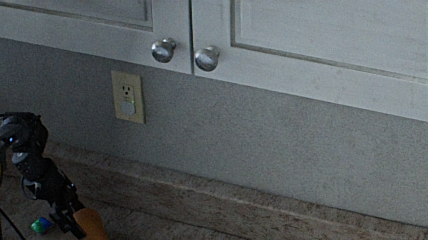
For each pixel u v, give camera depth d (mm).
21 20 1280
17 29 1292
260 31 1193
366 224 1763
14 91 1845
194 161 1824
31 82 1818
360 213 1793
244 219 1812
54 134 1884
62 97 1818
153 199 1847
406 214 1766
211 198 1803
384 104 1210
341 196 1780
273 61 1214
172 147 1817
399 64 1174
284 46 1205
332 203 1796
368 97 1210
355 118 1669
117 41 1258
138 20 1237
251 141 1758
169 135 1801
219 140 1776
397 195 1745
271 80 1232
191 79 1709
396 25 1140
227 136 1766
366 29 1154
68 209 1707
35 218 1827
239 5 1185
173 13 1209
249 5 1175
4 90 1851
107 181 1853
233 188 1817
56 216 1667
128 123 1811
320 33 1173
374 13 1138
